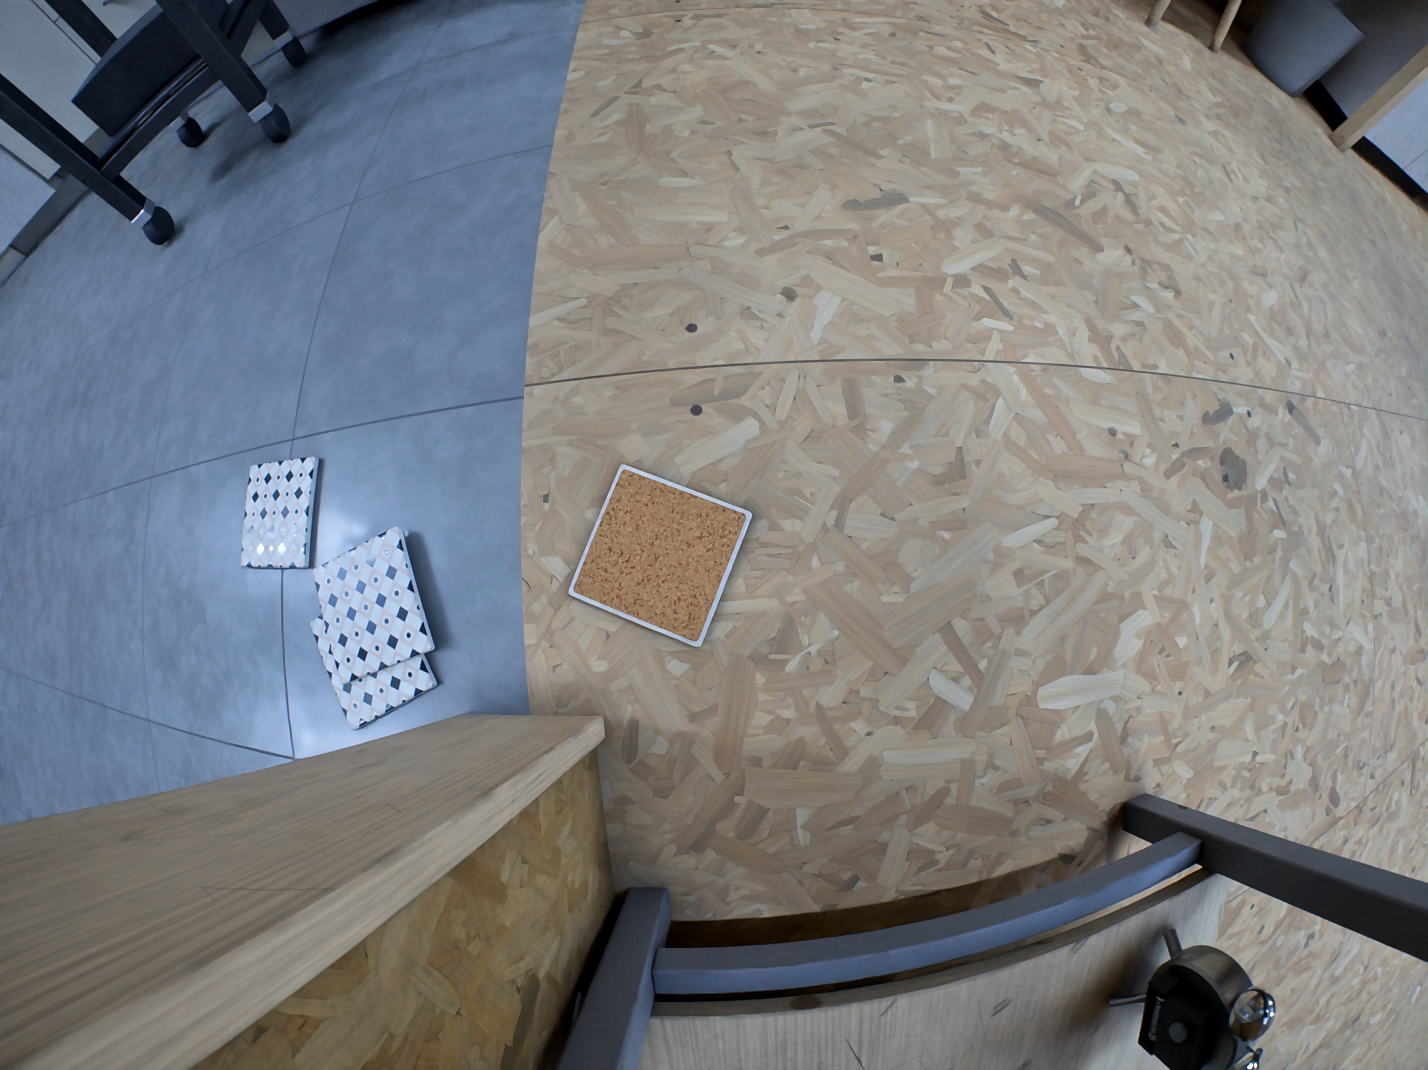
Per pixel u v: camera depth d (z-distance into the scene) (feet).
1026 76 1.639
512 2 1.779
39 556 1.336
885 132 1.536
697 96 1.571
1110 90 1.661
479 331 1.417
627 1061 0.537
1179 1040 0.447
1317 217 1.610
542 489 1.340
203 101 1.919
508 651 1.277
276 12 1.381
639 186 1.493
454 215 1.497
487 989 0.470
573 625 1.286
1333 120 1.830
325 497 1.347
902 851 1.185
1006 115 1.575
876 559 1.304
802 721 1.246
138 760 1.188
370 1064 0.231
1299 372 1.405
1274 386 1.390
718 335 1.400
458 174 1.532
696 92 1.575
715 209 1.472
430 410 1.381
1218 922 0.714
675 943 1.149
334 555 1.319
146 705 1.230
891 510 1.322
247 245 1.544
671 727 1.246
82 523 1.358
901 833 1.194
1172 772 1.185
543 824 0.804
